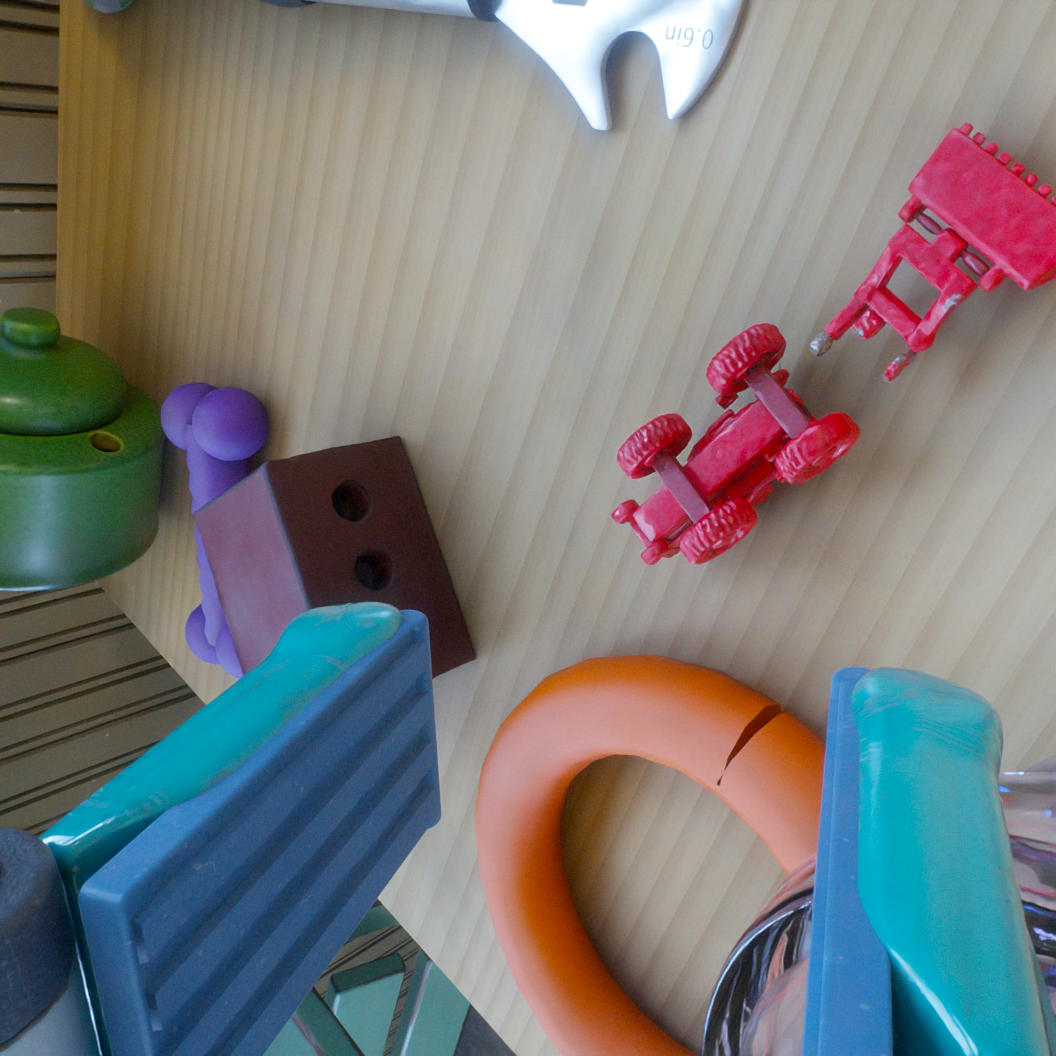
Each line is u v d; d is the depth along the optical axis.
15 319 0.372
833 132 0.207
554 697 0.265
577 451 0.273
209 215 0.373
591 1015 0.287
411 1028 0.638
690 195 0.233
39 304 0.534
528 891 0.293
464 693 0.328
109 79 0.403
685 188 0.233
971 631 0.208
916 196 0.185
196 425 0.358
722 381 0.210
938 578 0.211
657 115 0.234
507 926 0.295
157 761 0.077
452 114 0.279
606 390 0.262
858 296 0.197
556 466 0.279
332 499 0.313
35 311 0.382
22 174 0.496
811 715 0.239
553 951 0.293
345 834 0.089
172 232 0.394
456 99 0.277
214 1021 0.073
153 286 0.413
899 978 0.056
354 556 0.299
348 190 0.316
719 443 0.218
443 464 0.312
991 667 0.207
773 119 0.215
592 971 0.294
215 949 0.072
